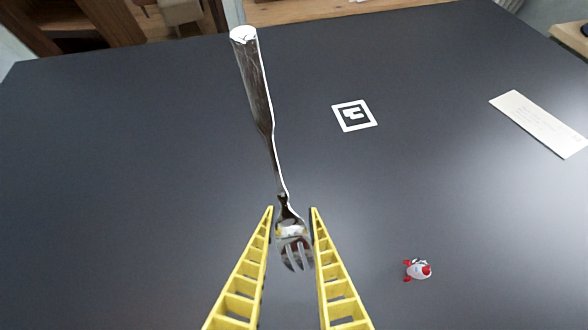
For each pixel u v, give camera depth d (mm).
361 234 434
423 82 662
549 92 636
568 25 910
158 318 366
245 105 618
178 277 398
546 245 421
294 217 154
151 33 2366
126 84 666
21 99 636
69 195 481
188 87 658
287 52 744
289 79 673
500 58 719
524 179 493
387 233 435
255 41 141
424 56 727
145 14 2498
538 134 554
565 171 503
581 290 383
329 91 644
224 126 579
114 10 1797
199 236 434
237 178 500
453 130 567
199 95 640
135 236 435
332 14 913
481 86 651
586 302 374
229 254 417
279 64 711
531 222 444
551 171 503
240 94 641
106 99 634
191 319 365
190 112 605
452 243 424
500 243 424
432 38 780
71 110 612
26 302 379
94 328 360
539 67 694
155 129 575
